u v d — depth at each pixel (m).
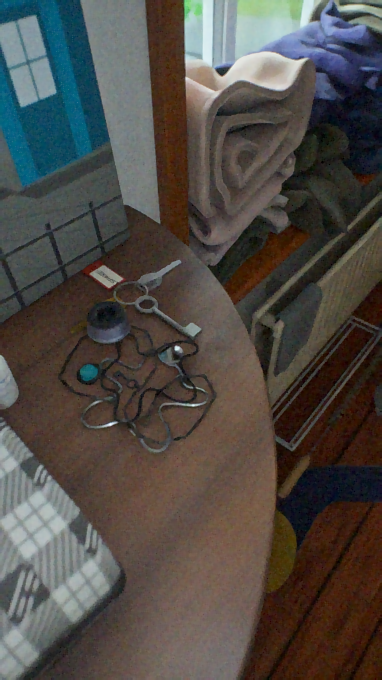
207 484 0.328
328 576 0.985
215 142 0.590
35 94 0.368
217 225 0.679
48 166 0.401
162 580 0.288
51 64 0.369
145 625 0.272
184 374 0.390
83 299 0.449
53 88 0.377
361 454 1.160
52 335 0.419
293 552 0.985
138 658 0.262
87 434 0.354
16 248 0.408
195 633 0.270
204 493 0.324
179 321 0.430
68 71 0.381
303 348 1.116
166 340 0.415
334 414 1.235
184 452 0.344
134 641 0.267
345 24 1.078
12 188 0.384
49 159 0.399
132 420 0.357
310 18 1.166
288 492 1.076
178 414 0.365
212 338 0.416
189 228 0.710
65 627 0.225
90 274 0.468
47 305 0.444
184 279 0.467
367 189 1.286
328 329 1.221
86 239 0.463
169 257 0.490
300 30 1.114
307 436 1.193
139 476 0.332
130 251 0.496
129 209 0.547
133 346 0.411
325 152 0.993
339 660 0.883
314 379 1.309
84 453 0.344
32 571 0.218
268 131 0.700
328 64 0.970
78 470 0.335
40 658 0.223
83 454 0.343
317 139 0.982
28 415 0.365
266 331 0.930
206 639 0.268
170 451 0.345
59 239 0.439
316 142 0.969
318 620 0.926
